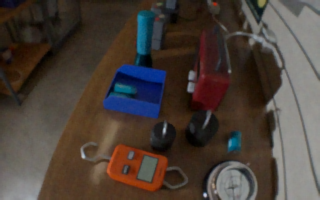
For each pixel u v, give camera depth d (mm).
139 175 384
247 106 576
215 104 502
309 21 367
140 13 477
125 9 2795
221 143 485
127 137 469
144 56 574
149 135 480
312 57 353
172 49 714
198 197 390
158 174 391
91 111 504
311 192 274
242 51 775
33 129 1363
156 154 423
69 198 350
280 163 418
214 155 461
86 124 477
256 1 761
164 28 637
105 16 2604
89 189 374
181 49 721
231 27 910
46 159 1228
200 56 504
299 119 381
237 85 632
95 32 2306
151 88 575
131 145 457
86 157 405
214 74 440
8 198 969
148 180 380
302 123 369
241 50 779
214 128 431
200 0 1106
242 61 726
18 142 1256
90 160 403
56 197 343
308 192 281
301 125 367
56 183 365
